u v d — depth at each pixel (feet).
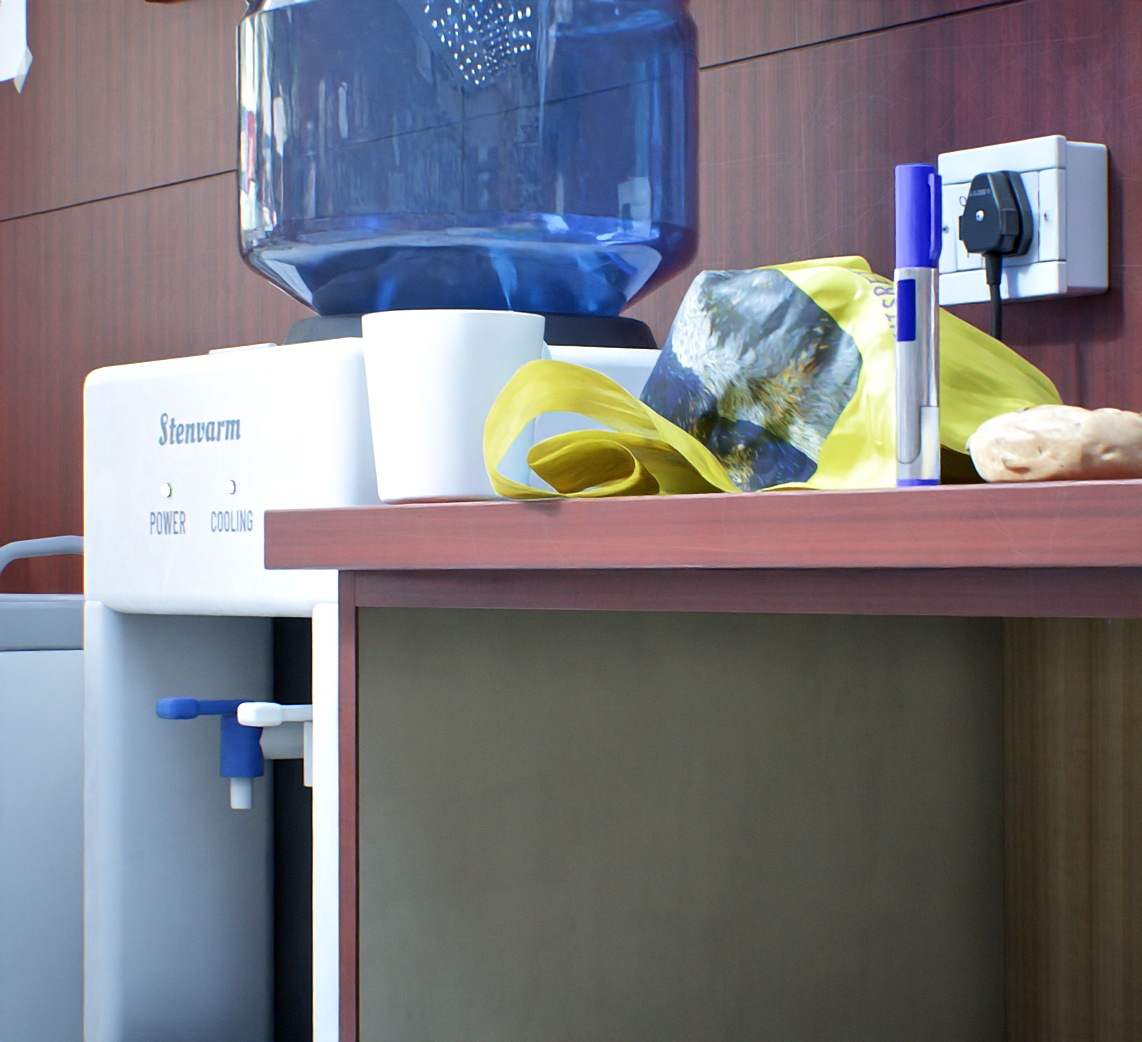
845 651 5.947
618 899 5.668
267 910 6.546
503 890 5.540
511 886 5.549
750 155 6.882
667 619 5.733
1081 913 5.966
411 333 5.174
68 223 9.673
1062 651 6.012
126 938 6.374
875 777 5.981
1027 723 6.090
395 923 5.425
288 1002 6.514
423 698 5.461
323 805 5.646
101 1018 6.374
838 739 5.935
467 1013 5.498
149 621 6.411
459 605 5.122
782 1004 5.857
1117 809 5.889
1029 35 6.156
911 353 4.376
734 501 4.310
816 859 5.904
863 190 6.567
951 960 6.071
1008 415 4.193
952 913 6.074
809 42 6.717
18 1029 6.795
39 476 9.832
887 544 4.046
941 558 3.960
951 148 6.342
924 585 4.182
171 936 6.427
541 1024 5.578
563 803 5.609
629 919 5.680
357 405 5.623
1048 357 6.107
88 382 6.440
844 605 4.318
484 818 5.522
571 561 4.632
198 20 8.986
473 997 5.505
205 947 6.467
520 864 5.560
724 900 5.791
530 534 4.721
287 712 5.911
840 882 5.933
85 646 6.443
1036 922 6.067
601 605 4.793
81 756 6.881
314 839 5.680
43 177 9.819
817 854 5.905
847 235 6.609
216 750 6.486
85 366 9.572
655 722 5.716
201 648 6.472
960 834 6.088
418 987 5.447
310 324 6.167
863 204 6.567
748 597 4.494
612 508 4.547
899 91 6.474
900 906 6.007
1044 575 3.993
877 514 4.062
